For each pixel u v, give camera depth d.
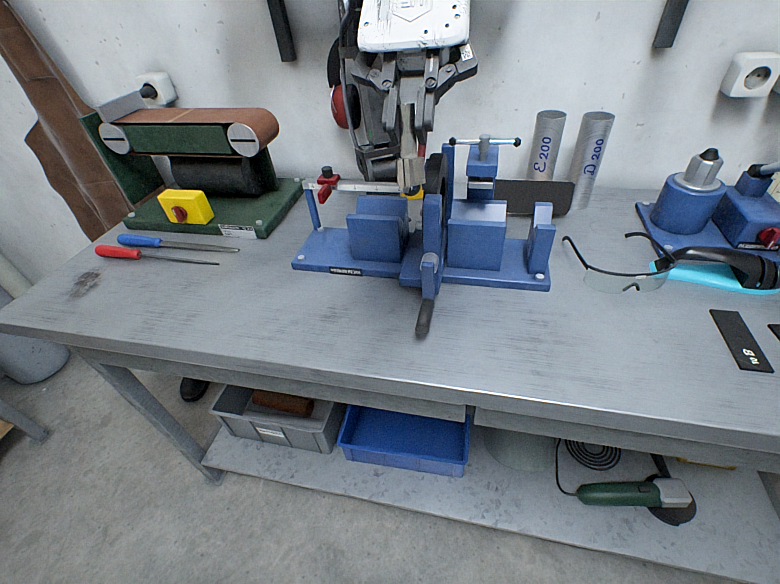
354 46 0.658
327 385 0.701
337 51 0.825
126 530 1.269
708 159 0.688
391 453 1.113
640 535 1.019
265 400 1.351
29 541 1.265
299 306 0.702
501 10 0.759
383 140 0.765
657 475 1.105
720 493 1.079
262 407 1.392
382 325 0.651
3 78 1.115
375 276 0.745
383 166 0.786
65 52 1.018
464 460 1.082
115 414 1.608
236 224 0.881
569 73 0.806
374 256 0.743
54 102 1.105
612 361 0.563
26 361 1.684
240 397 1.360
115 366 0.923
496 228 0.642
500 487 1.134
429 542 1.180
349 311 0.682
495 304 0.668
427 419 1.309
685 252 0.653
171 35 0.929
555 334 0.609
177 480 1.380
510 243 0.765
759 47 0.714
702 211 0.720
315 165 1.088
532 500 1.101
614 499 1.039
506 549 1.151
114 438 1.525
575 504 1.086
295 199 0.992
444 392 0.561
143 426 1.555
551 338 0.603
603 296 0.664
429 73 0.339
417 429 1.284
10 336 1.606
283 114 1.005
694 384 0.525
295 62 0.910
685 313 0.621
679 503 1.005
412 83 0.885
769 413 0.487
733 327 0.587
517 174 0.978
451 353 0.596
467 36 0.335
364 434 1.285
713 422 0.484
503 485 1.137
